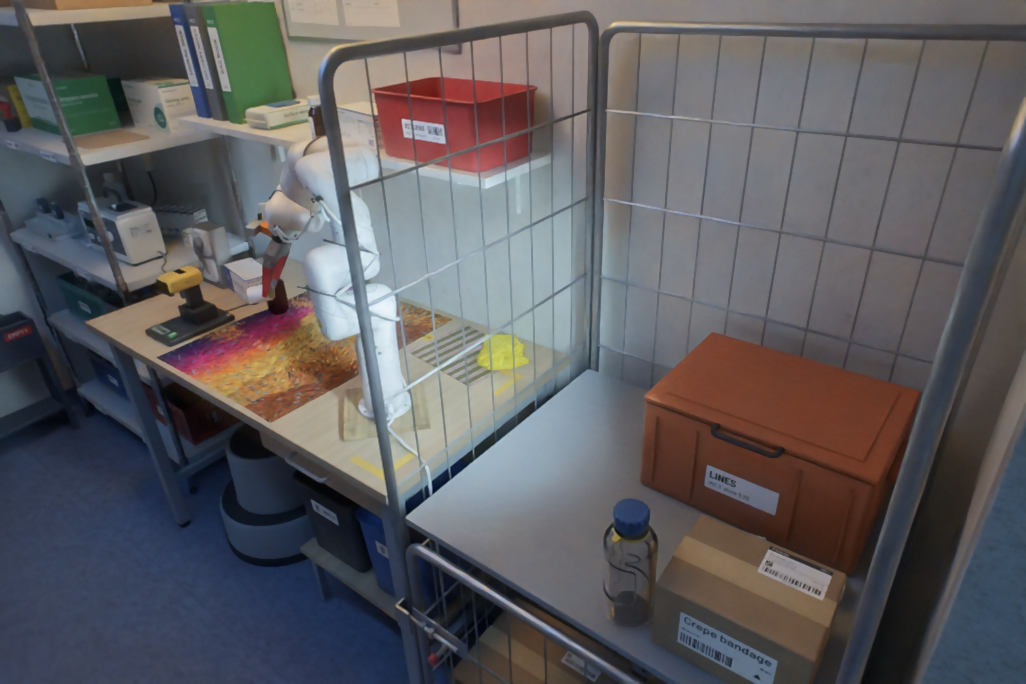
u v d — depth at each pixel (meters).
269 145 2.333
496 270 1.907
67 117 2.280
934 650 0.625
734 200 1.399
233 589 2.277
